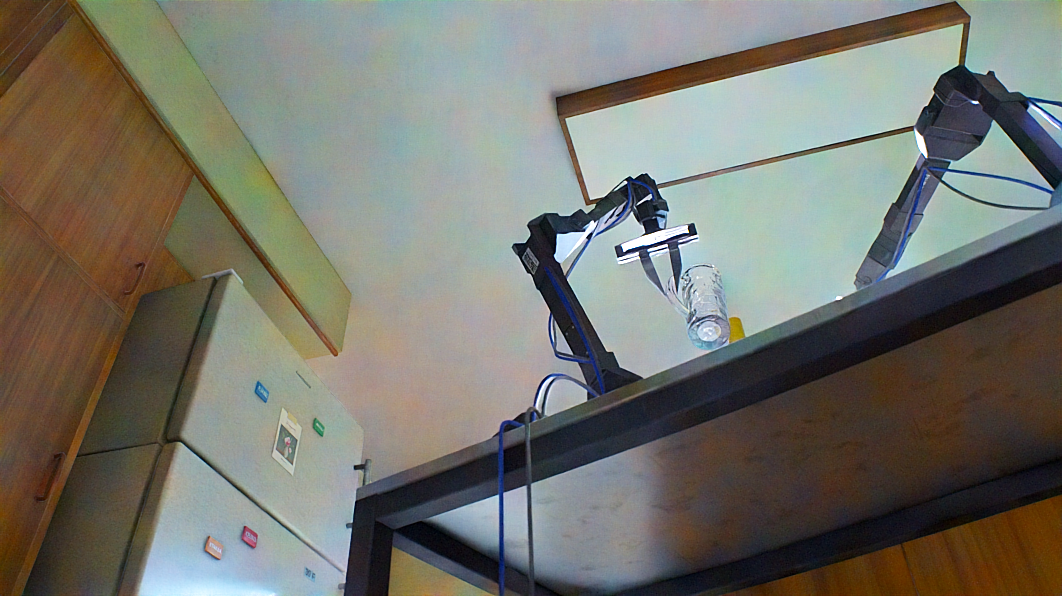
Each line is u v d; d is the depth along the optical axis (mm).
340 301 2960
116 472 1574
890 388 680
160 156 2031
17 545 1321
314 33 2217
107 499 1527
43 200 1573
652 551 940
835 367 596
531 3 2165
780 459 771
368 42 2247
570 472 777
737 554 959
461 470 751
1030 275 518
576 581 1010
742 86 2264
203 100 2269
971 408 713
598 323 3253
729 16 2199
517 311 3184
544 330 3281
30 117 1577
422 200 2721
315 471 2129
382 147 2542
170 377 1732
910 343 629
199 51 2244
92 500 1538
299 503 2003
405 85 2364
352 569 756
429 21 2201
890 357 643
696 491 818
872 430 735
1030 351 644
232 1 2127
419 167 2609
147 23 2047
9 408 1376
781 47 2235
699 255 2956
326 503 2146
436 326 3247
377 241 2867
